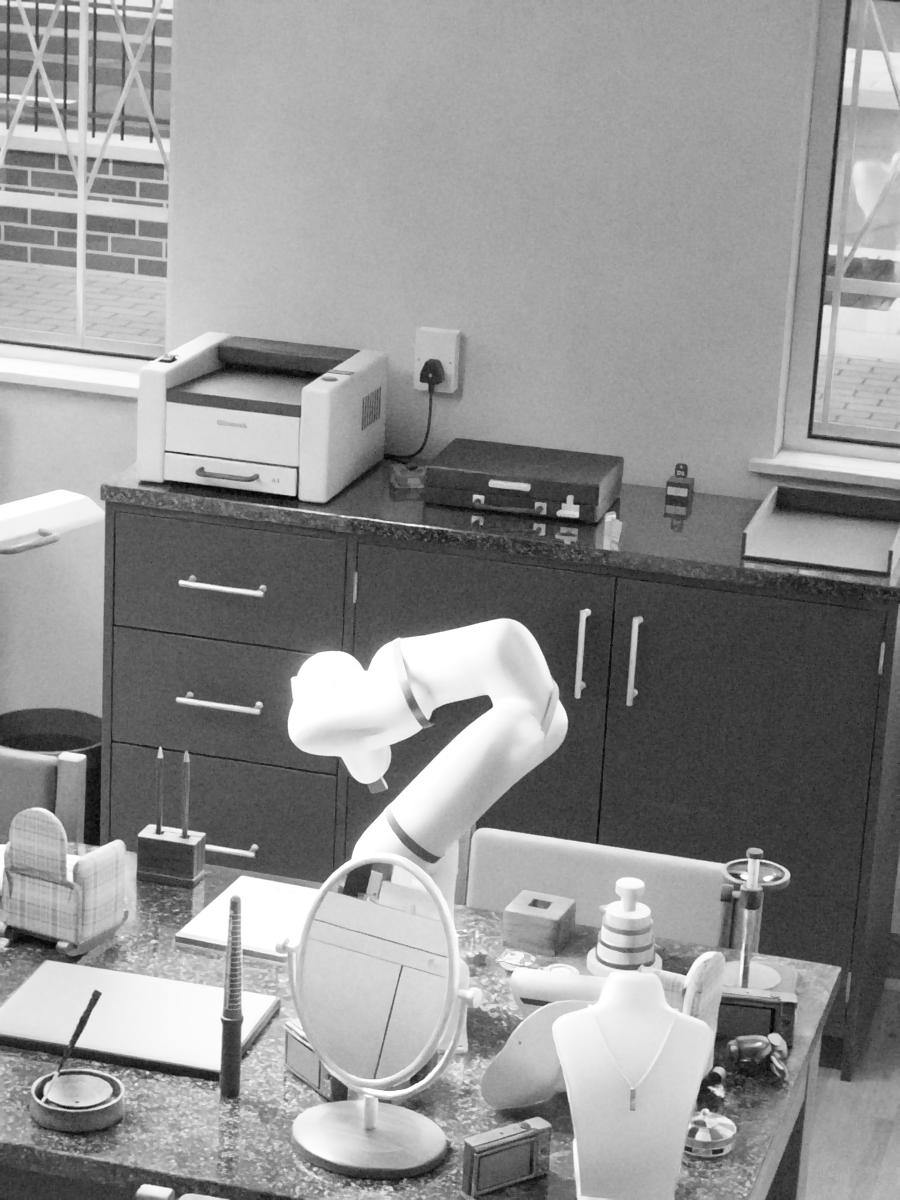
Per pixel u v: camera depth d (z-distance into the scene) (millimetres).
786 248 5079
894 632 4764
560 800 5013
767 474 5203
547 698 3233
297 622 5056
